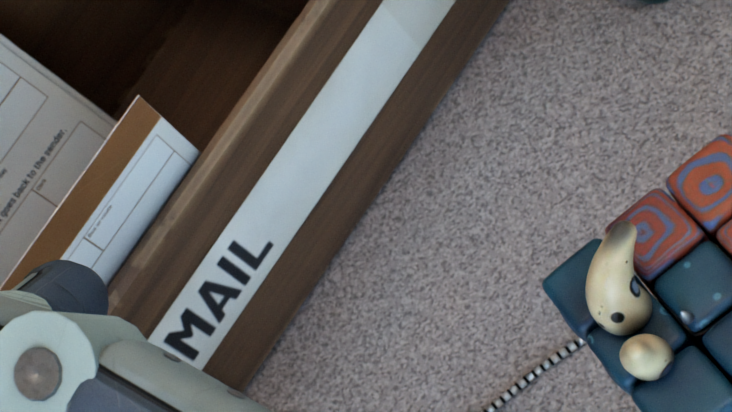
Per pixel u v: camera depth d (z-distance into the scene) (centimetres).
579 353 49.9
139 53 62.0
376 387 53.2
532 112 55.3
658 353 33.8
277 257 54.2
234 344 54.5
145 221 50.2
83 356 16.0
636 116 53.0
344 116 53.9
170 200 50.3
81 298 20.7
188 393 15.7
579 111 54.3
